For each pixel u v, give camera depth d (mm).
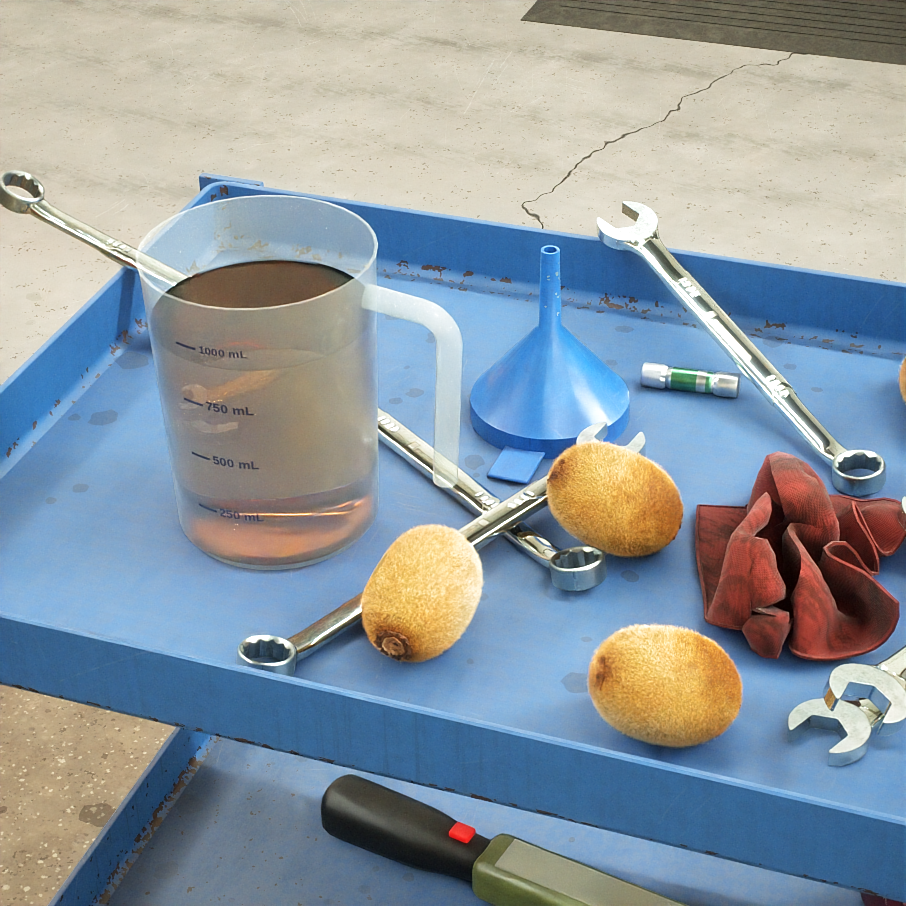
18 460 1087
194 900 1286
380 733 868
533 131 3317
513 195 3131
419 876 1298
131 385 1147
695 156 3227
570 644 949
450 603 918
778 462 973
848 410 1107
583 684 926
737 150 3240
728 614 933
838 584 949
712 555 994
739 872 1295
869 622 942
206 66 3565
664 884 1288
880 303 1148
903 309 1145
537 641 952
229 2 3807
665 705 854
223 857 1316
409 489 1056
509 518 1006
